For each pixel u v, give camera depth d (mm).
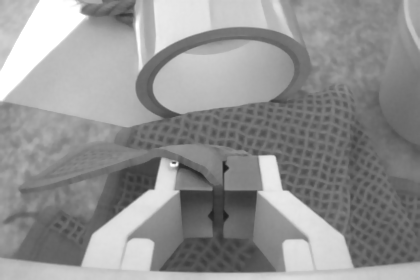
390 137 232
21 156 229
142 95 191
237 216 93
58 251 191
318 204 199
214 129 203
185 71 234
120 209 198
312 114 202
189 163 94
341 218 192
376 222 194
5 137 234
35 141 233
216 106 231
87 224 203
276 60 216
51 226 194
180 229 94
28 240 192
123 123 237
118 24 270
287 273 58
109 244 71
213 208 98
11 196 218
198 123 205
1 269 55
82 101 244
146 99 195
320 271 58
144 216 79
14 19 277
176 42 154
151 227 80
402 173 222
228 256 123
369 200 200
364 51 259
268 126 202
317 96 209
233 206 91
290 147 199
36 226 194
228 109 209
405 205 205
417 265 57
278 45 167
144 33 171
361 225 197
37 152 230
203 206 91
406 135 224
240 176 93
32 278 54
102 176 223
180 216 92
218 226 100
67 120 239
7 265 56
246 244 116
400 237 185
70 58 259
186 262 133
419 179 220
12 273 55
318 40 263
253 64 233
